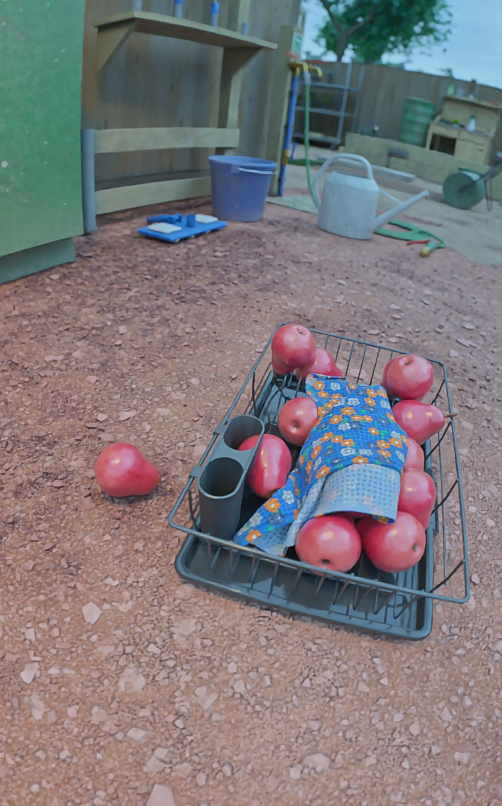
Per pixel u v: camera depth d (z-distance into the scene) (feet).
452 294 4.625
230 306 3.611
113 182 5.658
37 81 2.735
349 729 1.178
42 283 3.677
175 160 6.373
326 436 1.852
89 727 1.088
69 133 3.241
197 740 1.111
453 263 5.753
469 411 2.760
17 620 1.337
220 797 0.967
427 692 1.289
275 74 6.660
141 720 1.139
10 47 2.381
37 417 2.254
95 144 4.523
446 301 4.402
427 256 5.791
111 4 4.048
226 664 1.341
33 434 2.143
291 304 3.773
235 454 1.641
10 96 2.632
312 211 7.107
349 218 5.809
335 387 2.304
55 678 1.197
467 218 9.651
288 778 1.034
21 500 1.789
